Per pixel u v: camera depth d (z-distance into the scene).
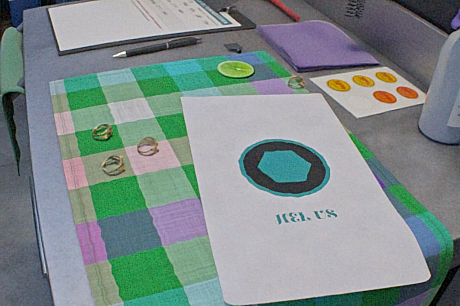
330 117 0.552
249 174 0.459
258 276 0.357
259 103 0.565
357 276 0.363
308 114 0.555
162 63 0.632
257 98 0.574
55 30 0.702
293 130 0.525
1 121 1.876
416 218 0.425
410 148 0.525
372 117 0.570
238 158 0.477
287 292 0.345
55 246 0.370
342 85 0.624
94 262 0.360
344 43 0.719
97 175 0.441
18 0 2.406
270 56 0.675
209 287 0.347
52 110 0.526
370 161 0.495
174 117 0.529
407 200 0.449
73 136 0.487
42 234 0.379
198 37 0.714
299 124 0.536
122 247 0.376
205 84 0.593
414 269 0.376
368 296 0.378
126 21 0.740
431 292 0.433
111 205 0.412
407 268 0.376
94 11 0.773
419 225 0.416
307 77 0.637
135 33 0.702
